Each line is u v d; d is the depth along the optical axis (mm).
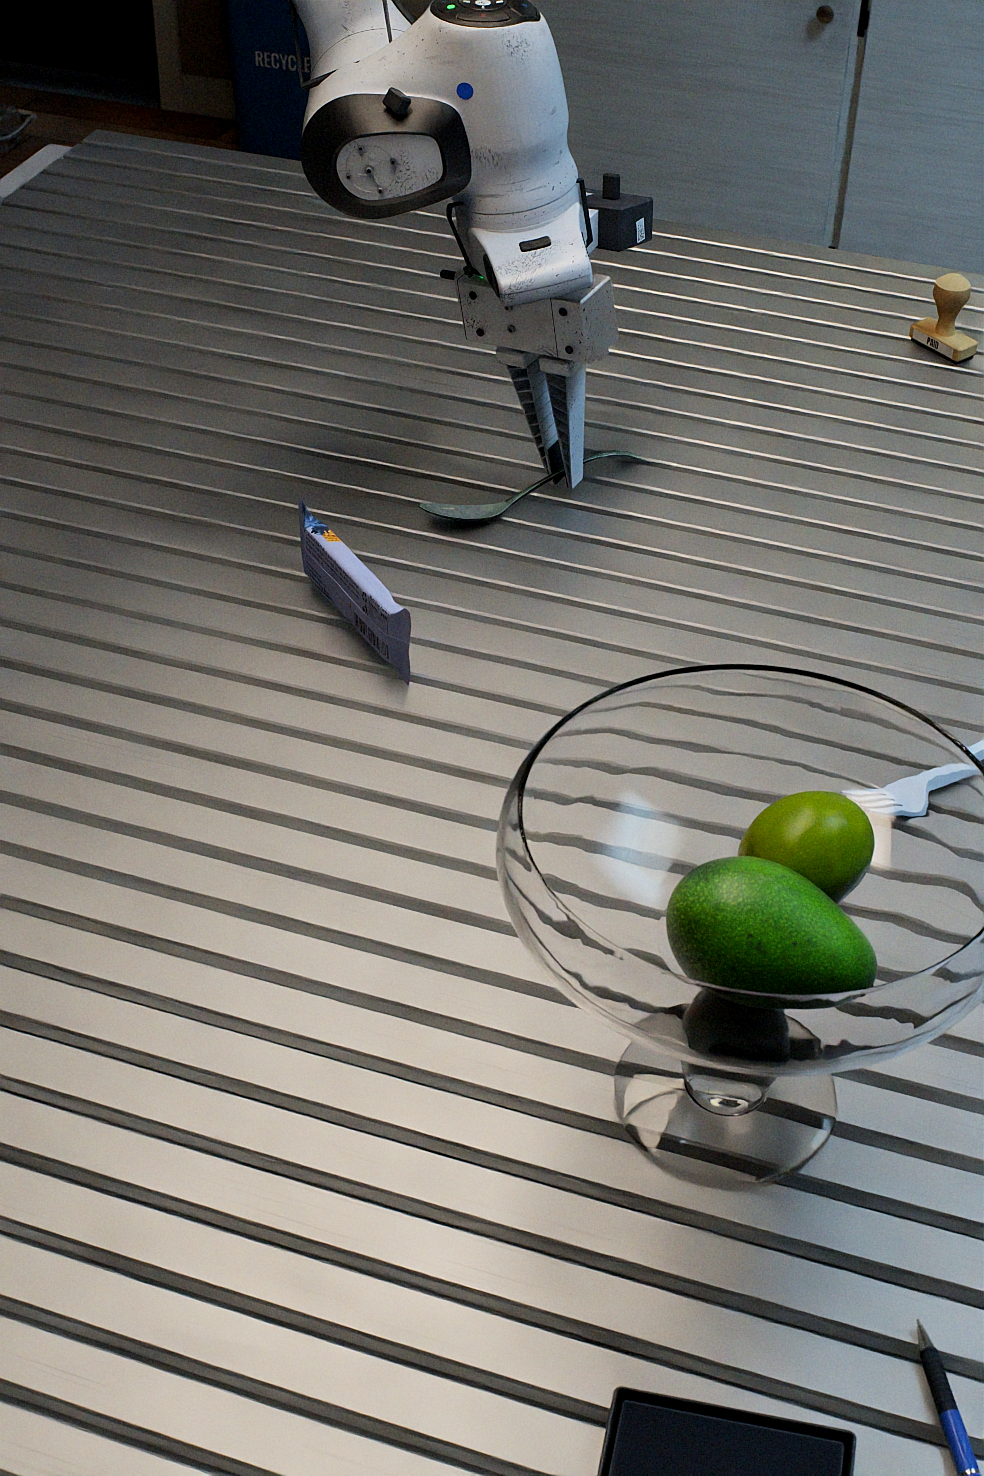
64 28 4371
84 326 1676
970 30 3006
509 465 1521
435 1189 973
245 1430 866
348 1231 952
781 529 1451
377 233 1830
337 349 1654
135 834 1182
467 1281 931
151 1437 866
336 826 1182
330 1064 1035
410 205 1286
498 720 1266
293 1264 936
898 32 3046
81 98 4331
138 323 1679
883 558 1424
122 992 1079
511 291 1283
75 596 1363
